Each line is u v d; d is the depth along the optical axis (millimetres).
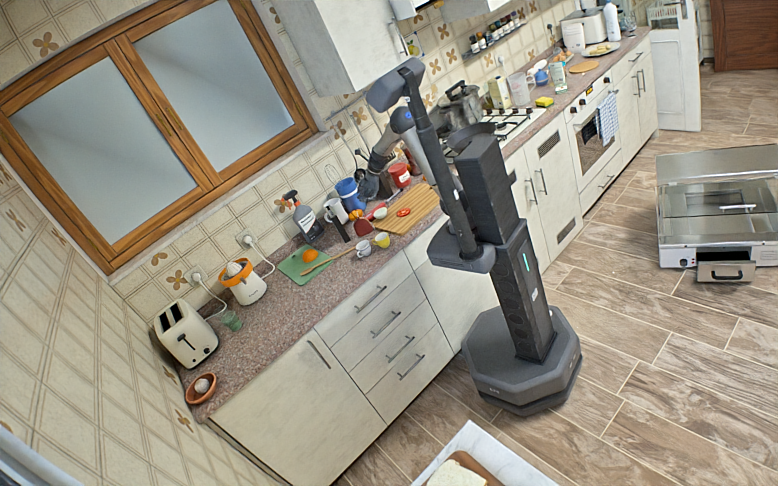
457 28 2324
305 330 1492
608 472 1453
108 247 1627
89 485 563
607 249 2369
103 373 934
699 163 1824
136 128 1600
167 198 1740
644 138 2867
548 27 2775
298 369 1539
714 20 3183
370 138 2156
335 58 1608
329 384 1647
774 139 2440
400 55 1739
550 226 2345
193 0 1586
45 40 1249
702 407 1471
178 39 1607
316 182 2031
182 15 1578
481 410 1901
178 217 1768
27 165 1381
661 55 2739
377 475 1846
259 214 1896
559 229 2413
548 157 2174
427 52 2240
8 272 811
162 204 1733
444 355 2044
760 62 3146
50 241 1248
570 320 2091
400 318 1797
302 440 1633
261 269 1946
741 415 1370
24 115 1346
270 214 1928
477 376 1769
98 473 611
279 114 1948
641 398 1618
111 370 993
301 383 1563
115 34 1450
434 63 2287
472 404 1946
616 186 2793
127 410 906
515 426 1768
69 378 759
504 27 2477
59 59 1357
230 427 1422
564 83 2248
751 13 2930
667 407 1539
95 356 962
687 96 2771
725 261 1775
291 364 1515
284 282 1799
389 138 1438
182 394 1414
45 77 1347
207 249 1792
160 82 1611
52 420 600
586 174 2458
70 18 1278
